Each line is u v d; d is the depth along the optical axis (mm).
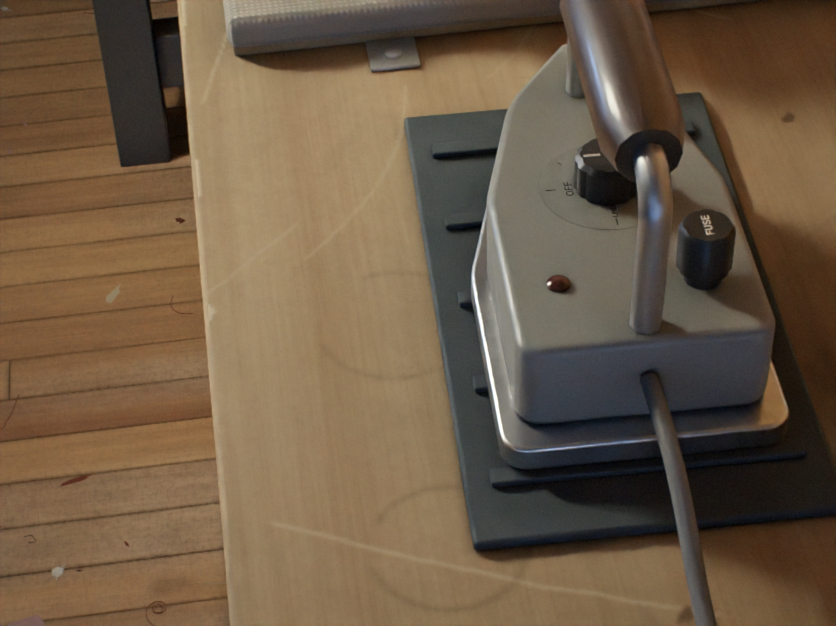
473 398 748
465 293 788
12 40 2440
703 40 929
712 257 693
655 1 940
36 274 2106
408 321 788
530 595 681
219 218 841
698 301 704
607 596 680
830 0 951
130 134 2208
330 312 794
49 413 1948
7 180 2229
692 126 866
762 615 672
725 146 867
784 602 676
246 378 767
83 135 2289
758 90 898
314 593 685
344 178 859
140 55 2137
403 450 735
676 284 711
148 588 1776
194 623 1745
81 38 2438
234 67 924
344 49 932
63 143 2278
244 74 919
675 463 674
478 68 917
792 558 690
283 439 741
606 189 739
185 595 1769
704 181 755
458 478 724
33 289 2088
